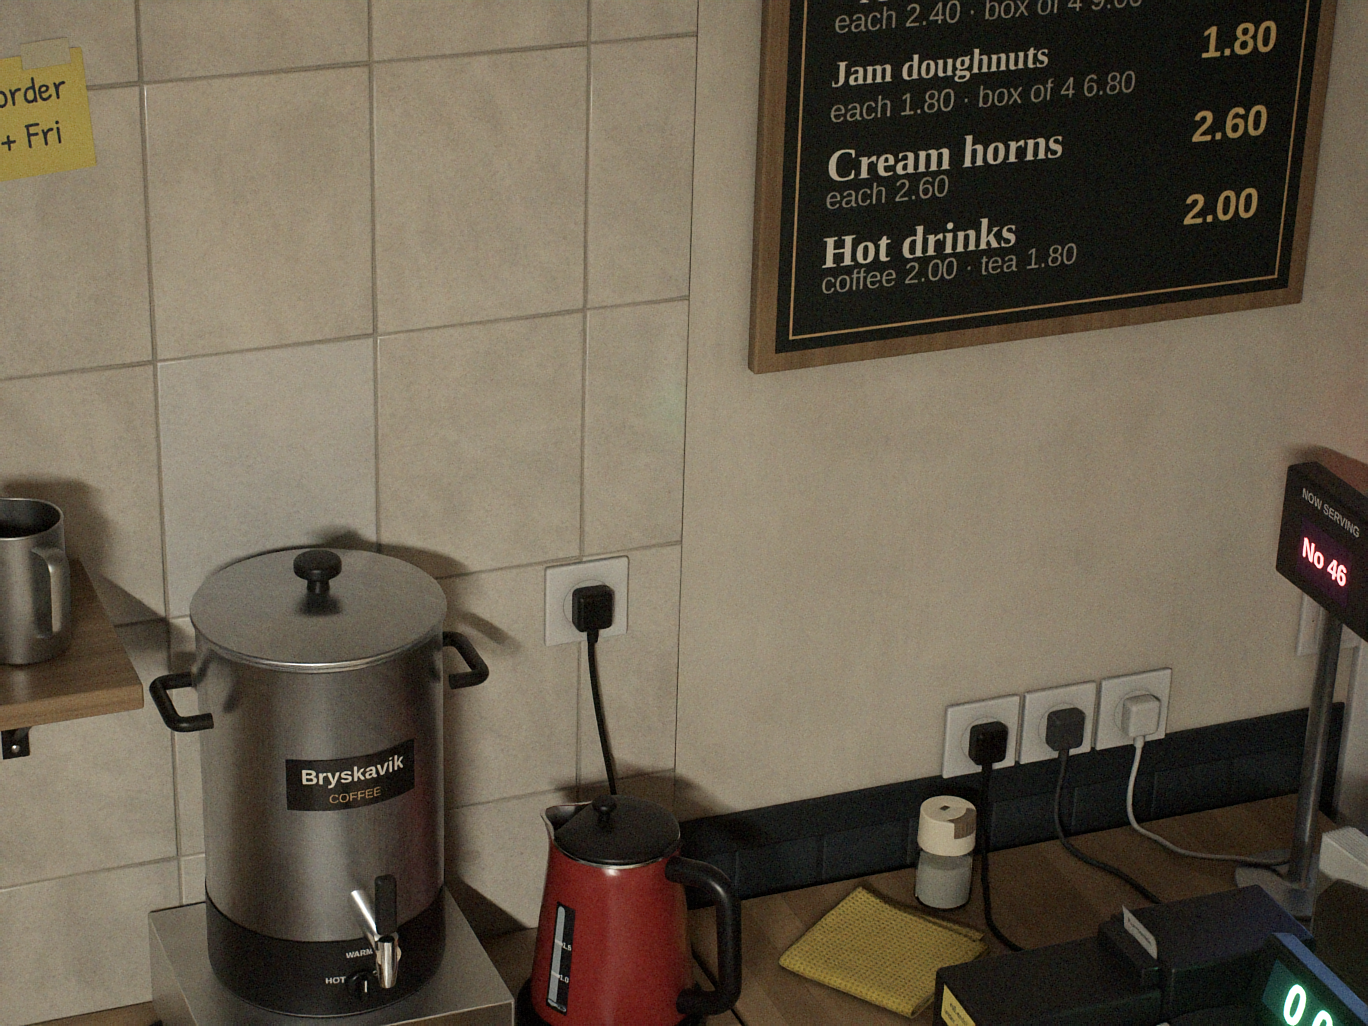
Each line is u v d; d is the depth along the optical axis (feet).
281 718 8.644
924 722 10.459
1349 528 9.810
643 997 9.399
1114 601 10.548
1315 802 10.345
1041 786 10.734
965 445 10.052
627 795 10.127
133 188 8.643
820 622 10.128
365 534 9.369
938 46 9.329
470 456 9.391
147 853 9.544
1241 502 10.576
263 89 8.665
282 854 8.836
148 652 9.259
